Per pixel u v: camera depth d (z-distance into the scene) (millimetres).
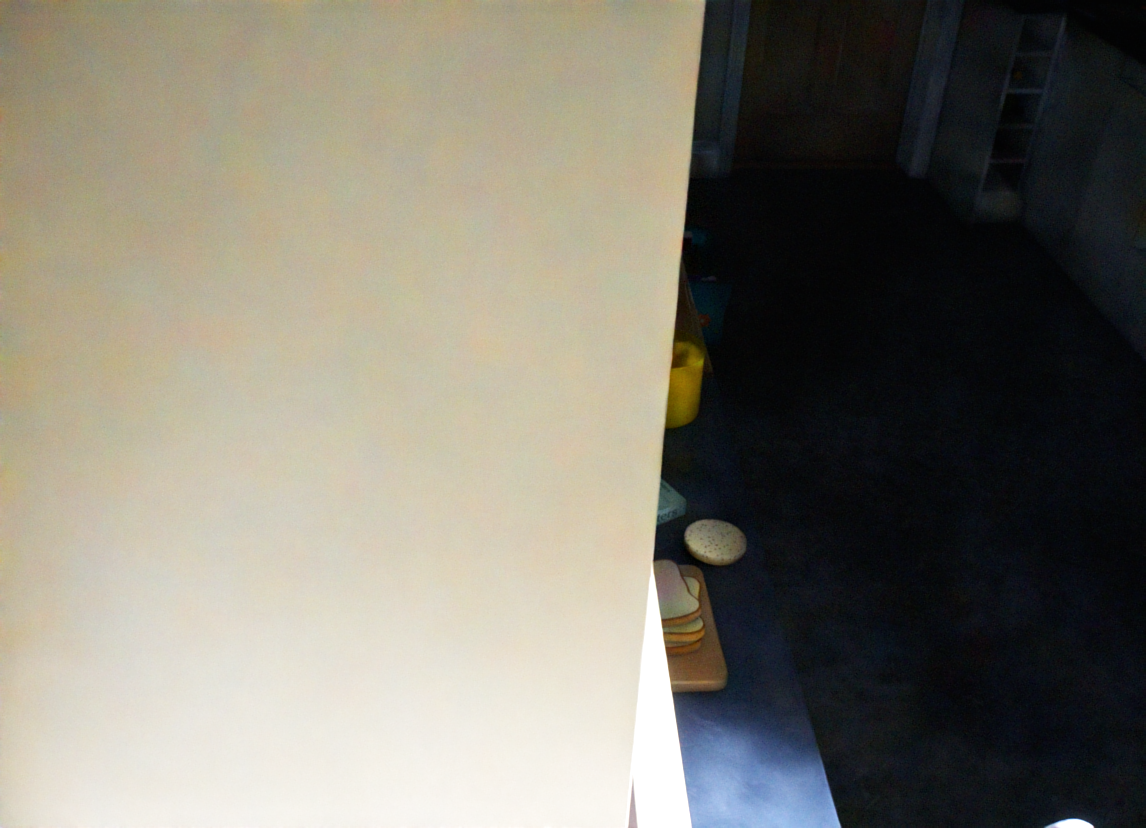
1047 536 3084
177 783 519
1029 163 4588
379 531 435
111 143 349
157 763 511
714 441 1837
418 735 500
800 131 5328
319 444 412
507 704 488
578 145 348
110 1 325
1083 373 3795
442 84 338
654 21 327
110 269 373
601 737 500
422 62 334
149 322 384
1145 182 3742
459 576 447
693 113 342
